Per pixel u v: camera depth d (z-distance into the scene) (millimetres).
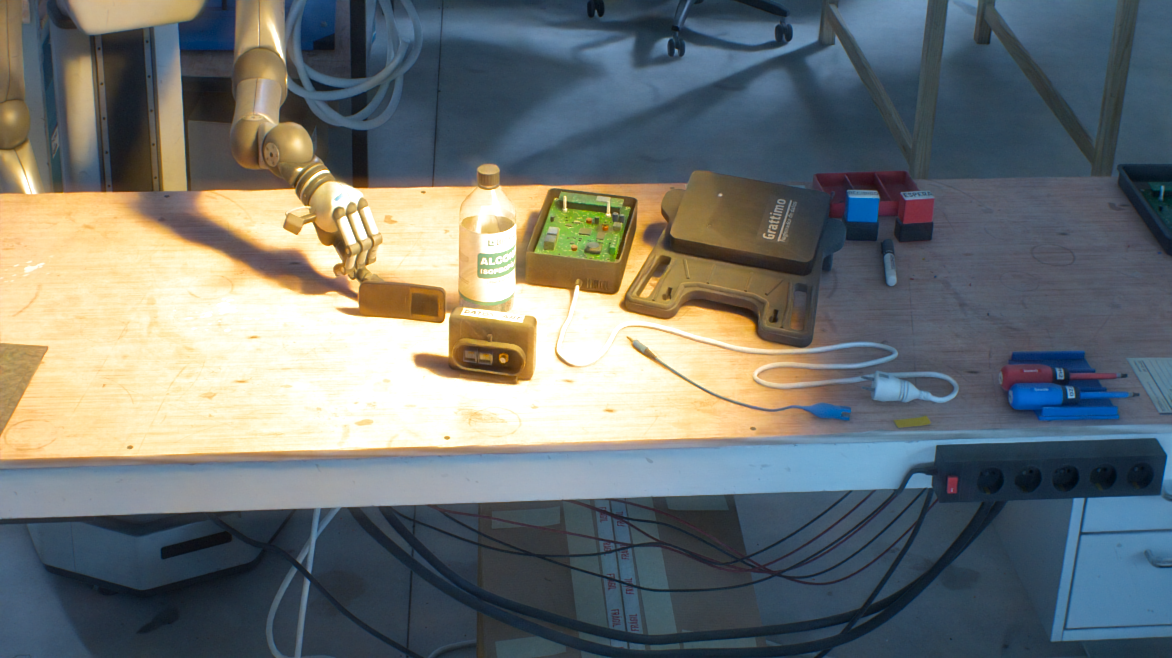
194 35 5040
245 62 3272
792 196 3064
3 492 2599
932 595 3859
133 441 2623
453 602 3786
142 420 2667
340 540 3941
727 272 2990
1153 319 3005
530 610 2868
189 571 3710
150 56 3623
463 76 5939
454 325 2769
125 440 2624
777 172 5453
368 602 3777
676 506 3419
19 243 3079
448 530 3983
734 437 2686
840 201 3280
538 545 3307
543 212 3136
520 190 3300
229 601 3764
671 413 2730
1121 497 2884
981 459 2700
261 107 3087
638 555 3290
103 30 3386
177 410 2691
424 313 2914
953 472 2699
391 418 2693
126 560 3662
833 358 2872
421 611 3759
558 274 3006
